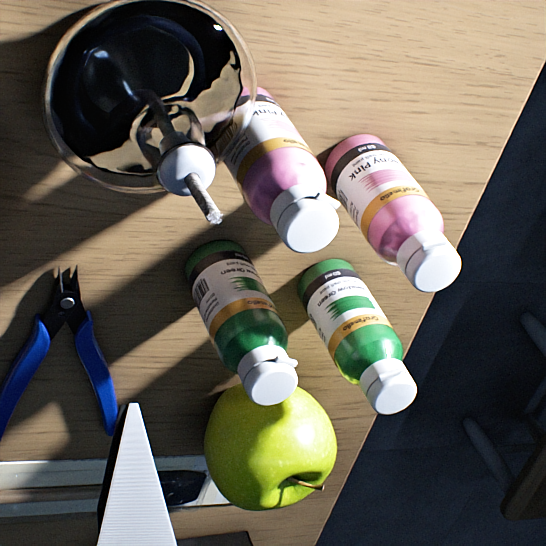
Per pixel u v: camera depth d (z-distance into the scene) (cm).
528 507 194.1
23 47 40.6
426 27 46.5
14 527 60.0
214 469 54.8
